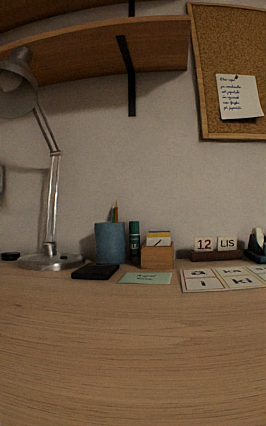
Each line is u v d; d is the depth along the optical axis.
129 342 0.222
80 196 0.735
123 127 0.727
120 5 0.737
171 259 0.560
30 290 0.383
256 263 0.554
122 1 0.723
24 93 0.465
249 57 0.685
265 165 0.691
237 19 0.689
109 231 0.614
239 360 0.174
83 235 0.733
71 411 0.119
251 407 0.114
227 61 0.691
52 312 0.293
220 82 0.692
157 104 0.720
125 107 0.728
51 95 0.749
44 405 0.120
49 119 0.748
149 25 0.493
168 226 0.713
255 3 0.694
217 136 0.687
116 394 0.141
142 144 0.722
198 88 0.693
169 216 0.713
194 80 0.712
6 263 0.607
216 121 0.693
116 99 0.731
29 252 0.747
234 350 0.192
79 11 0.750
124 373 0.168
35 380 0.147
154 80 0.722
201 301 0.332
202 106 0.691
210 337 0.223
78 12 0.750
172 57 0.637
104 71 0.704
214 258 0.621
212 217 0.703
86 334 0.237
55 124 0.746
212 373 0.161
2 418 0.098
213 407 0.121
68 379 0.155
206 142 0.707
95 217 0.730
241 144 0.698
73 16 0.752
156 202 0.716
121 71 0.711
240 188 0.697
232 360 0.176
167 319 0.277
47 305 0.318
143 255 0.565
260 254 0.554
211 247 0.640
